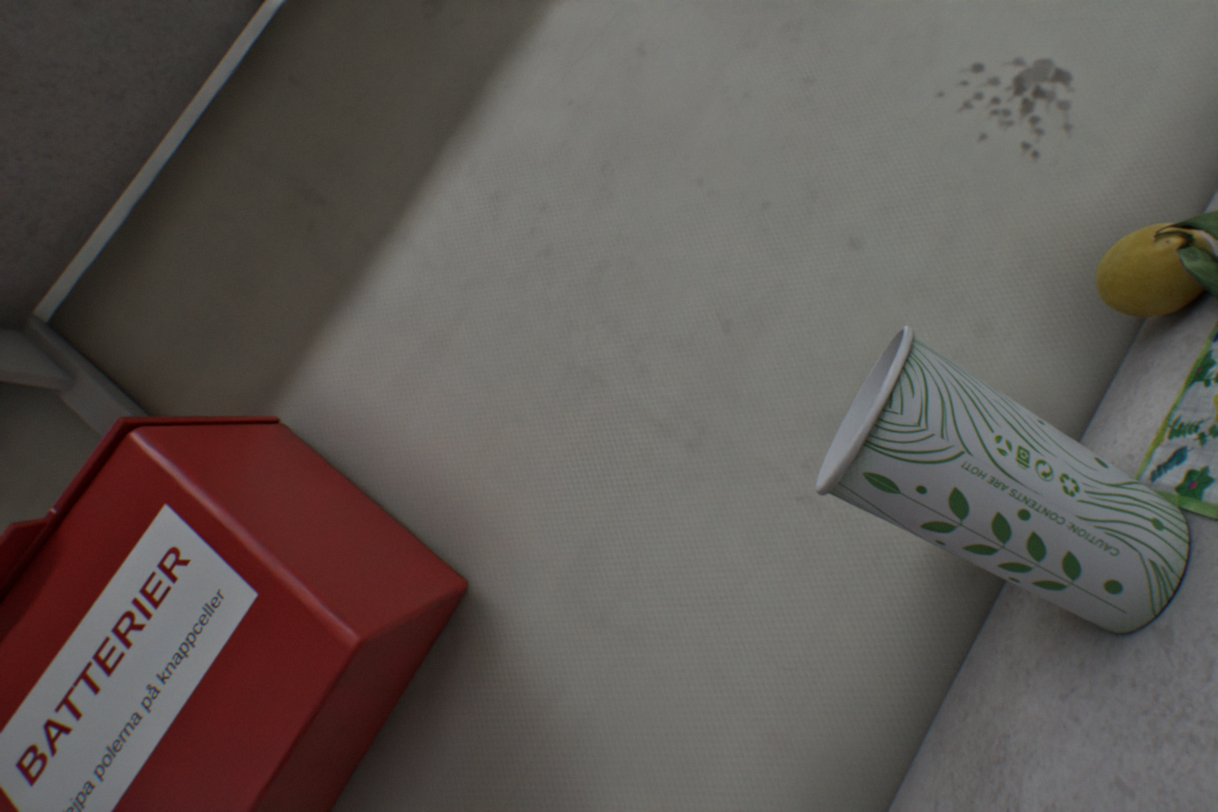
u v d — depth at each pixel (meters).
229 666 0.288
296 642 0.284
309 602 0.288
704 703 0.347
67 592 0.313
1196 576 0.209
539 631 0.373
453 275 0.439
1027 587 0.235
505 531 0.391
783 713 0.338
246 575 0.296
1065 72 0.387
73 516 0.322
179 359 0.468
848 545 0.351
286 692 0.280
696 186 0.418
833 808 0.325
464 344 0.425
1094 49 0.386
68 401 0.459
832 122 0.409
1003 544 0.227
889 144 0.398
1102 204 0.365
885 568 0.344
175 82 0.484
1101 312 0.352
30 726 0.300
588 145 0.441
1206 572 0.207
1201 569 0.209
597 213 0.428
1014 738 0.252
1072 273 0.360
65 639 0.307
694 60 0.440
